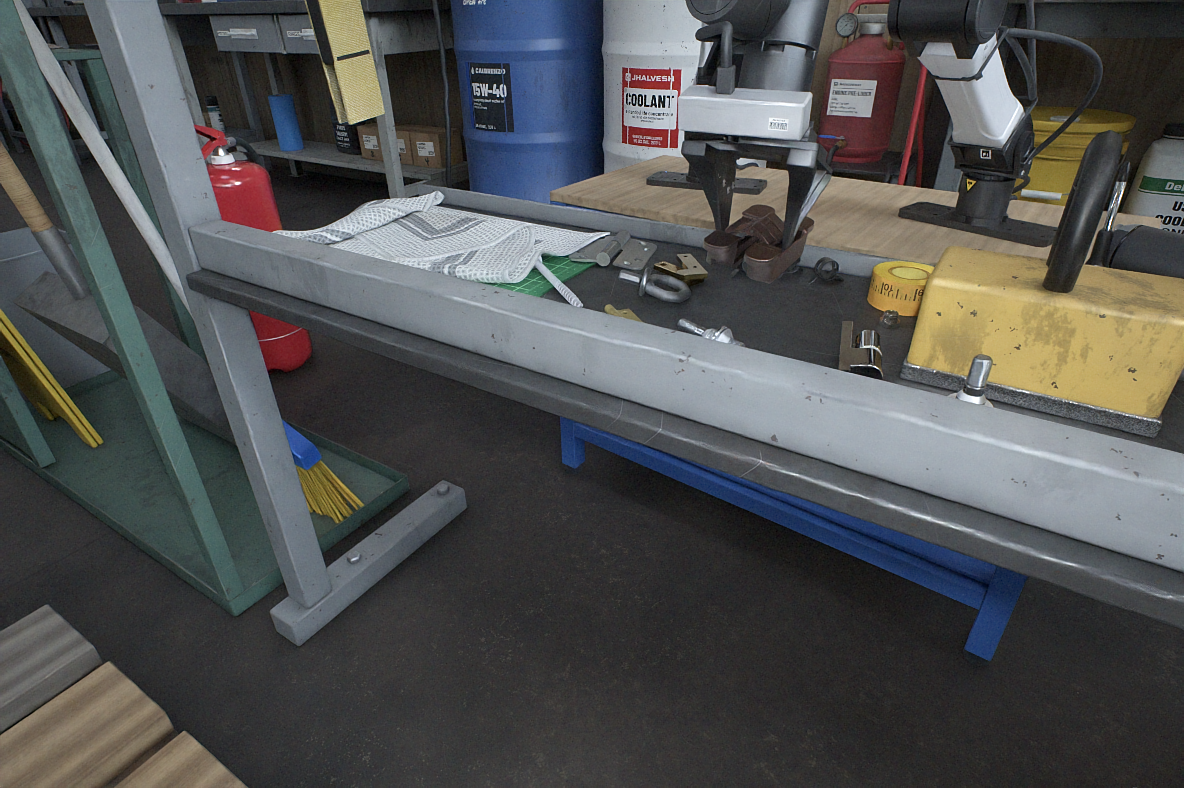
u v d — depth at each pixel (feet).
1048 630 3.507
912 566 3.327
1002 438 1.217
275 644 3.526
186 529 4.276
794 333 1.983
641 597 3.753
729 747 2.995
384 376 6.029
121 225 10.386
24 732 2.637
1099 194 1.375
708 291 2.277
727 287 2.305
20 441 4.788
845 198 3.521
